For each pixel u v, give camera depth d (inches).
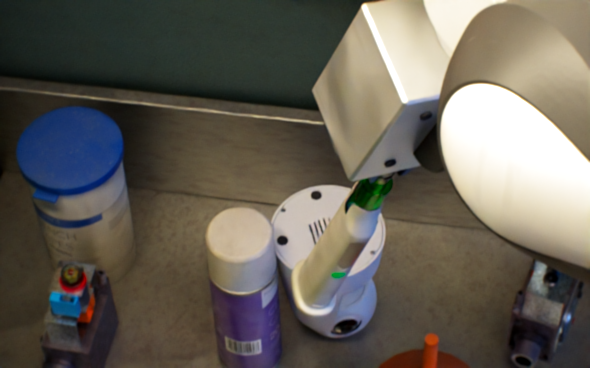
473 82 19.76
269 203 51.53
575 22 19.30
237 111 48.00
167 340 48.07
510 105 19.28
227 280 42.77
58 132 46.01
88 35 47.31
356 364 47.34
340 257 35.28
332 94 28.72
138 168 51.15
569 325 46.63
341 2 44.20
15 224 51.21
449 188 49.10
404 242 50.34
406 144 28.03
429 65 26.58
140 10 45.96
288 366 47.35
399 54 26.50
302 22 45.18
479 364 47.22
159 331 48.30
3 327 48.51
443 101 20.44
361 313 46.46
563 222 19.41
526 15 19.54
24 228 51.09
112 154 45.39
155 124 49.05
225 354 46.41
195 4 45.34
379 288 49.17
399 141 27.73
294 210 44.88
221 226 42.62
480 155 19.88
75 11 46.50
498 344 47.67
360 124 27.87
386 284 49.27
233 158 49.79
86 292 44.56
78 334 45.71
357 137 28.11
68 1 46.18
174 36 46.66
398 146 27.97
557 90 18.91
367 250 43.88
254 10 45.11
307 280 37.67
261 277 42.88
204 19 45.81
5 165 52.35
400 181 49.25
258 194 51.16
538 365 47.13
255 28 45.74
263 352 45.98
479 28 20.24
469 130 19.92
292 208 44.93
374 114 27.25
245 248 42.11
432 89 26.36
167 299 49.09
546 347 46.53
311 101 48.05
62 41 47.75
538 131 19.07
